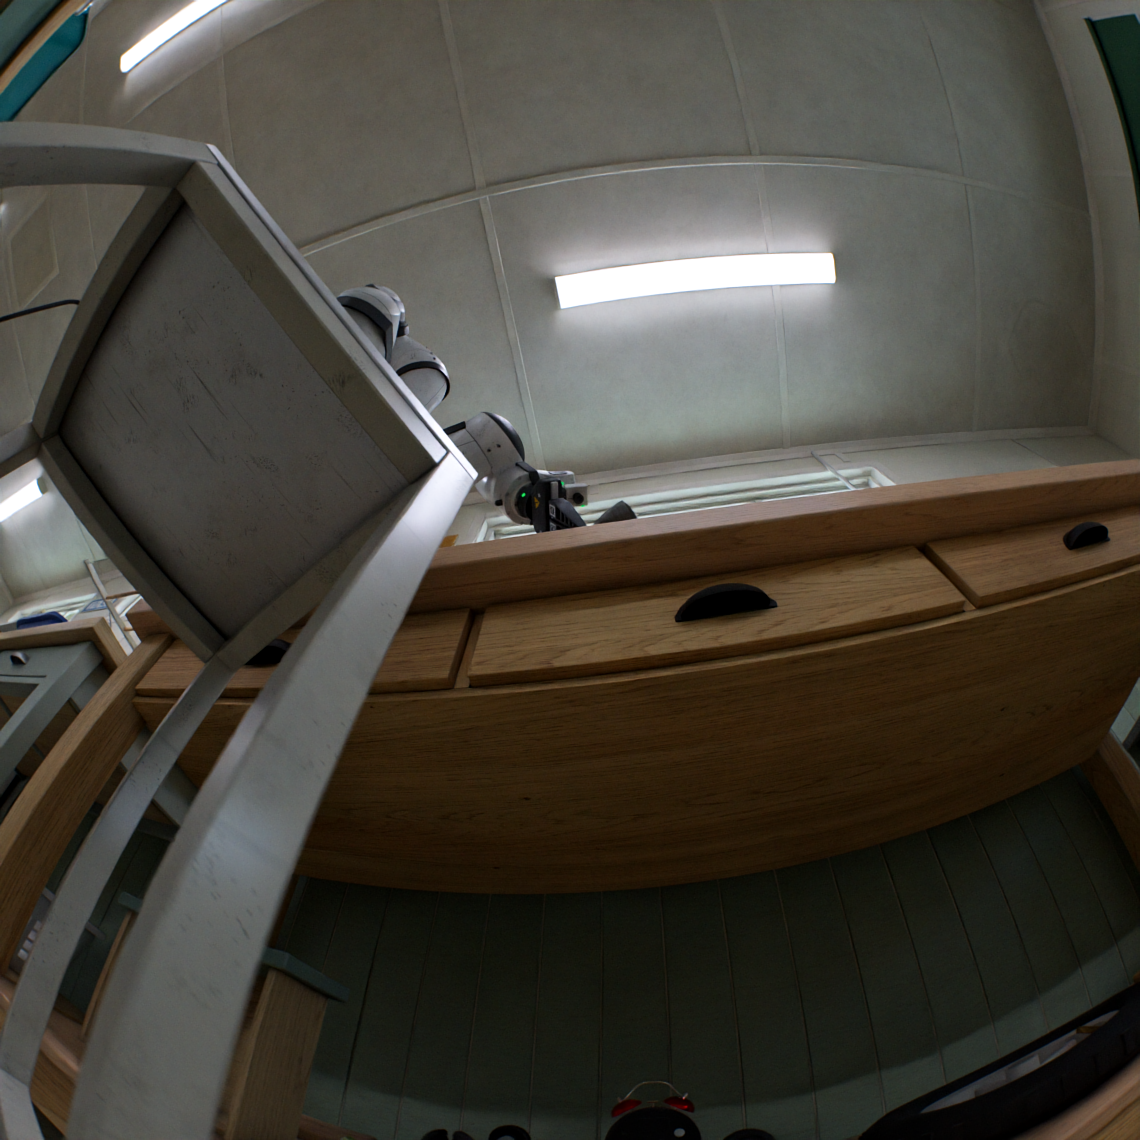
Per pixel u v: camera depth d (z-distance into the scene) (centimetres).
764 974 56.7
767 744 49.9
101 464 38.2
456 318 204.6
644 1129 31.9
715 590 47.9
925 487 51.8
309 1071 27.4
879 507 50.5
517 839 60.9
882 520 51.2
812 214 171.9
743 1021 50.7
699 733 49.0
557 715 48.2
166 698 53.6
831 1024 45.9
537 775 53.3
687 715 47.7
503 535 226.8
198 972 7.5
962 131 133.6
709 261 181.8
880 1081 34.5
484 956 67.7
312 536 41.7
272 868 11.5
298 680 16.3
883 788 55.2
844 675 44.9
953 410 209.4
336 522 40.9
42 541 273.0
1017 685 46.1
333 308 32.1
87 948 57.3
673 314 200.6
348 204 176.7
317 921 74.3
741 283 185.5
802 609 46.8
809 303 192.8
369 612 21.5
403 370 88.2
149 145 18.0
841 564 51.8
